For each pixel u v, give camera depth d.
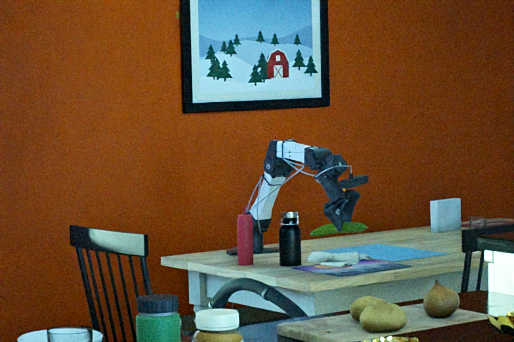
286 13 6.136
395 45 6.518
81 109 5.598
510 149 6.982
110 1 5.647
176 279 5.897
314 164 4.887
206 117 5.940
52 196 5.544
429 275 4.874
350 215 4.900
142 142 5.767
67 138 5.569
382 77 6.483
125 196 5.734
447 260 5.011
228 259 5.158
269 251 5.295
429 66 6.646
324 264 4.911
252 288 3.546
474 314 3.021
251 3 6.027
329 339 2.802
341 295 4.777
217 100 5.953
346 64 6.358
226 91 5.977
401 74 6.548
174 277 5.891
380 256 5.132
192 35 5.864
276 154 5.091
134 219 5.764
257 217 5.224
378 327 2.831
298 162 6.231
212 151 5.967
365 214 6.468
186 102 5.851
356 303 2.937
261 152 6.113
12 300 5.469
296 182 6.231
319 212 6.314
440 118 6.703
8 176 5.431
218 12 5.932
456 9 6.725
